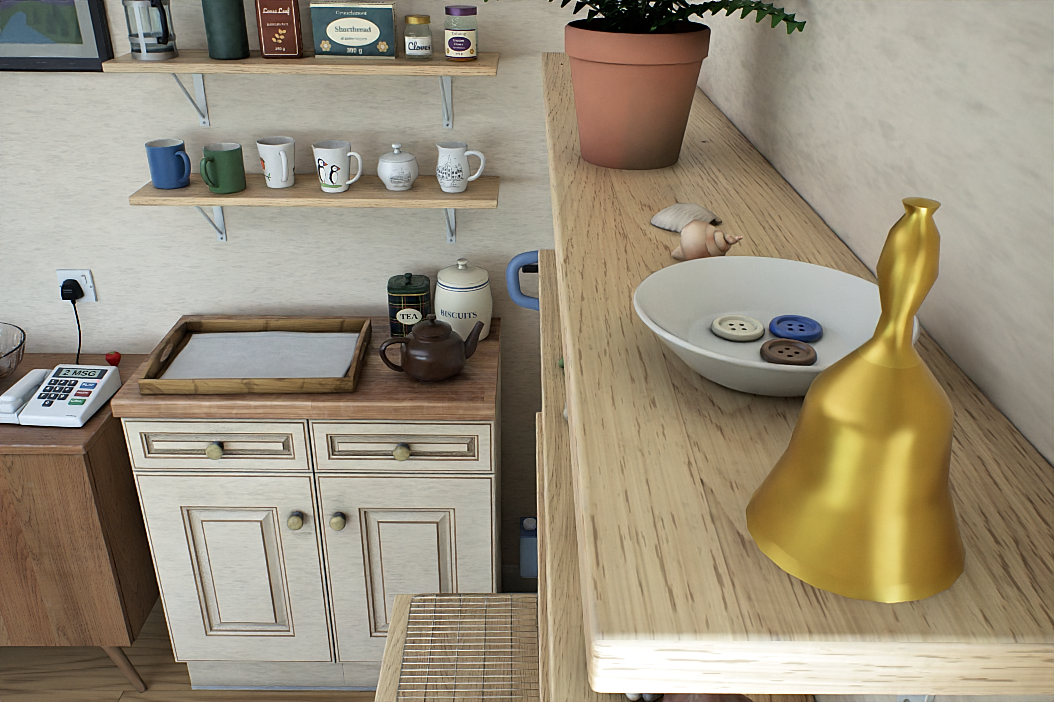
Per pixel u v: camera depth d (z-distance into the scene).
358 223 2.174
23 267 2.224
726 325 0.369
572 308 0.408
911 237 0.219
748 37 0.719
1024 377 0.318
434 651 1.451
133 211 2.160
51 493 1.986
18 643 2.184
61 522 2.022
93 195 2.142
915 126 0.408
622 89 0.592
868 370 0.234
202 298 2.262
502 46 1.991
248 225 2.176
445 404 1.872
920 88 0.404
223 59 1.854
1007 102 0.330
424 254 2.209
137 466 1.962
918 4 0.406
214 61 1.840
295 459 1.954
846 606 0.236
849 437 0.233
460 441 1.940
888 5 0.440
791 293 0.389
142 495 1.996
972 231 0.356
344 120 2.064
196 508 2.016
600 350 0.370
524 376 2.361
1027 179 0.317
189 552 2.067
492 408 1.874
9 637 2.175
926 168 0.397
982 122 0.348
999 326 0.335
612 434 0.311
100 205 2.153
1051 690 0.232
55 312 2.279
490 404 1.872
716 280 0.393
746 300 0.390
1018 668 0.229
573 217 0.527
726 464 0.295
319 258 2.214
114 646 2.281
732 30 0.775
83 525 2.025
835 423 0.236
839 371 0.241
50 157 2.101
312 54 1.937
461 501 2.004
